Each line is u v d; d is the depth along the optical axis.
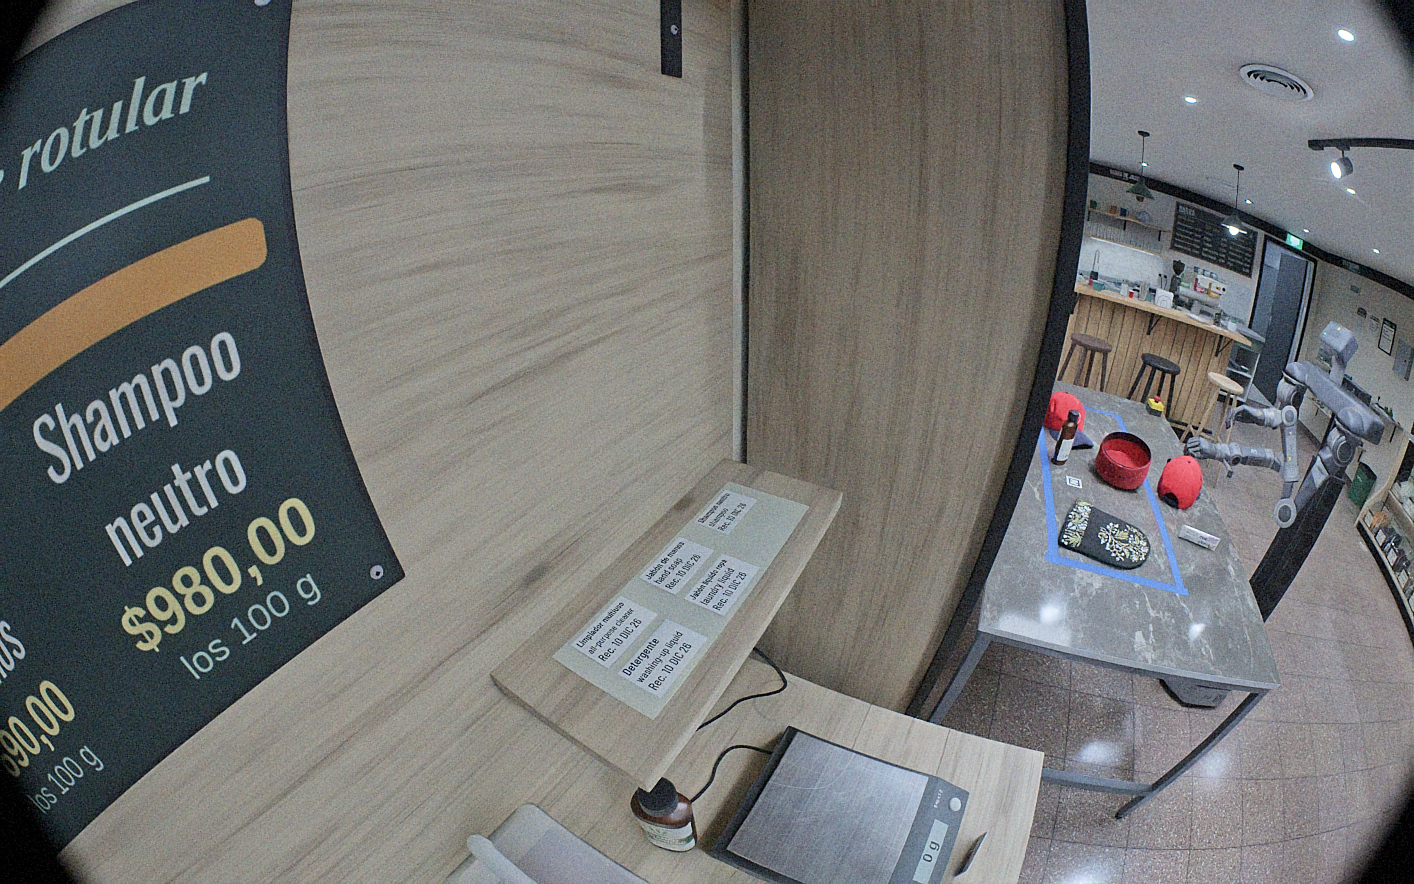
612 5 0.245
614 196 0.308
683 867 0.428
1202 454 1.171
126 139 0.054
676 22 0.296
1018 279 0.389
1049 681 1.398
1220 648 0.615
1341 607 0.985
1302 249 2.501
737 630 0.341
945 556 0.547
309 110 0.127
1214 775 0.768
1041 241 0.362
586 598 0.368
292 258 0.139
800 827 0.438
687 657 0.317
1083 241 4.370
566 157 0.263
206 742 0.109
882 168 0.412
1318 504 0.721
